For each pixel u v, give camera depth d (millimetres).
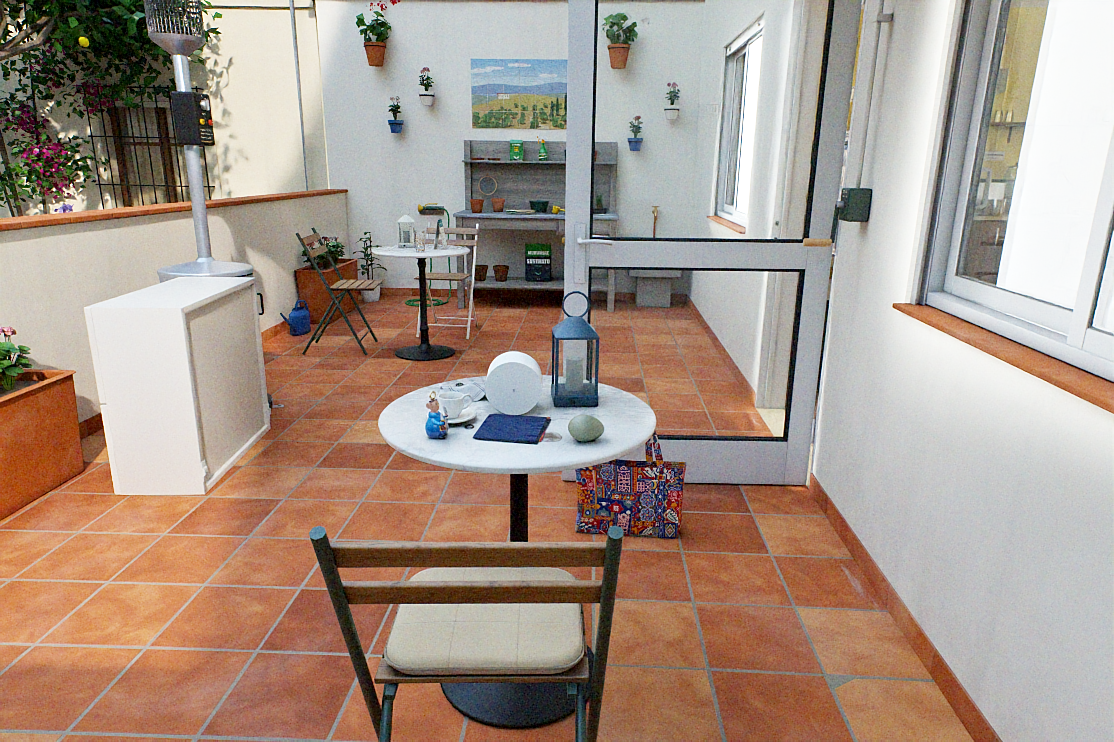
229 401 3244
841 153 2740
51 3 5971
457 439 1583
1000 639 1658
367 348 5293
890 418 2275
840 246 2773
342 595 1049
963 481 1830
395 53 6765
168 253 4204
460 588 1059
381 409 3999
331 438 3577
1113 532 1316
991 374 1715
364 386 4403
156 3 3325
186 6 3534
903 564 2162
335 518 2779
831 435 2820
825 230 2817
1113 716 1311
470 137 6932
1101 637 1342
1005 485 1649
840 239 2775
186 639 2079
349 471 3199
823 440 2914
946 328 1863
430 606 1356
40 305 3256
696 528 2737
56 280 3347
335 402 4106
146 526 2708
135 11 6217
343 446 3478
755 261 2852
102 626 2135
